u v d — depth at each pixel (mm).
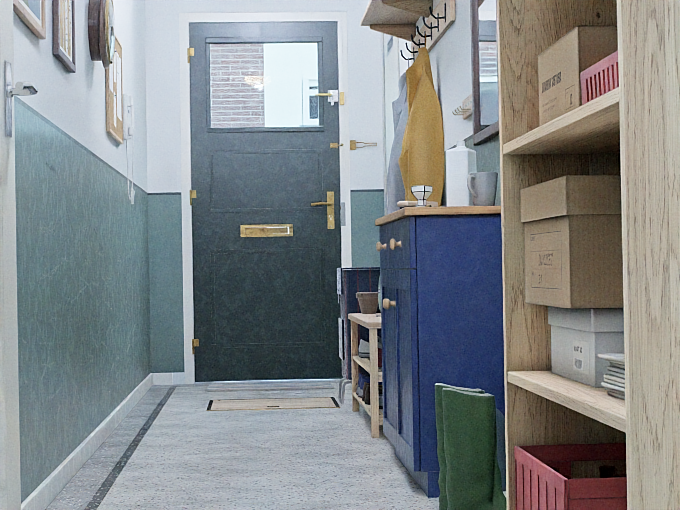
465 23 5124
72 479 4549
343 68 8421
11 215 2818
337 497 4105
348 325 6854
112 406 6053
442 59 5753
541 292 2312
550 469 2181
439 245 4080
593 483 2077
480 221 4088
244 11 8381
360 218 8409
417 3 5998
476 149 4926
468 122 5098
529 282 2413
